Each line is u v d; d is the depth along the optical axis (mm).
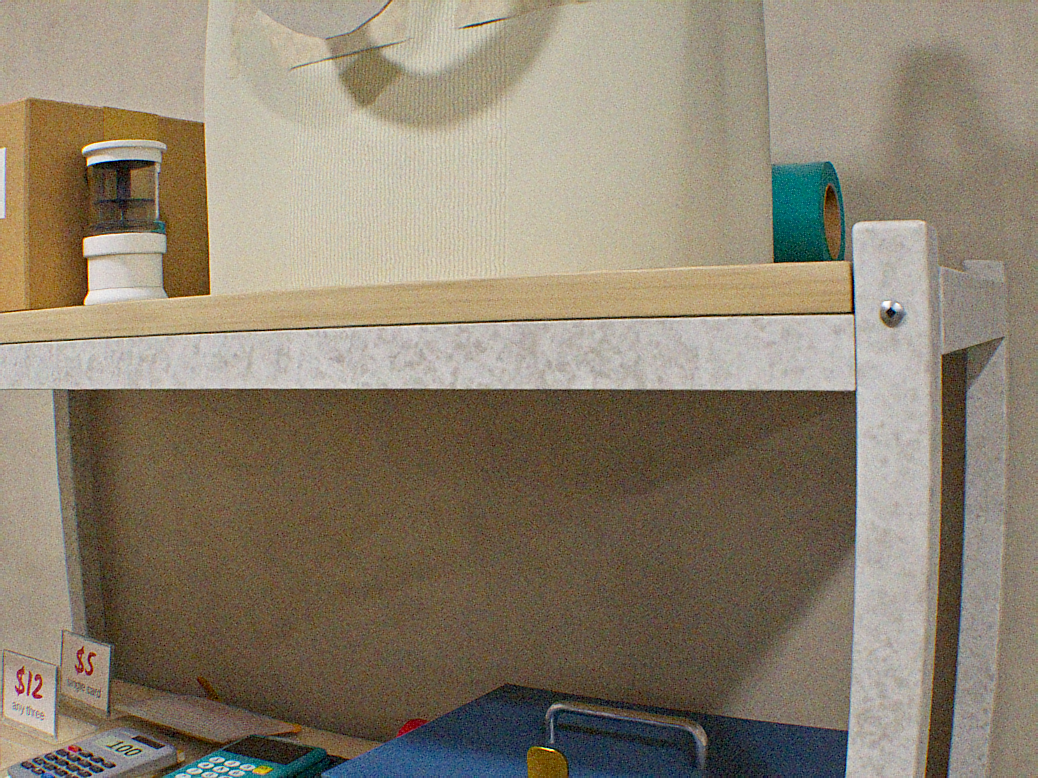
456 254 467
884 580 342
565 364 394
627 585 756
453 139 466
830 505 683
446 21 466
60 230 603
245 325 467
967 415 599
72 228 611
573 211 436
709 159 429
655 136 422
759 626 711
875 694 345
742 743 591
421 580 840
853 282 346
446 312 417
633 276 379
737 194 457
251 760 731
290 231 516
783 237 570
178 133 688
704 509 725
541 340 398
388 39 485
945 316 351
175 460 961
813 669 695
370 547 861
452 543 823
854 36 648
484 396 800
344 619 880
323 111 506
